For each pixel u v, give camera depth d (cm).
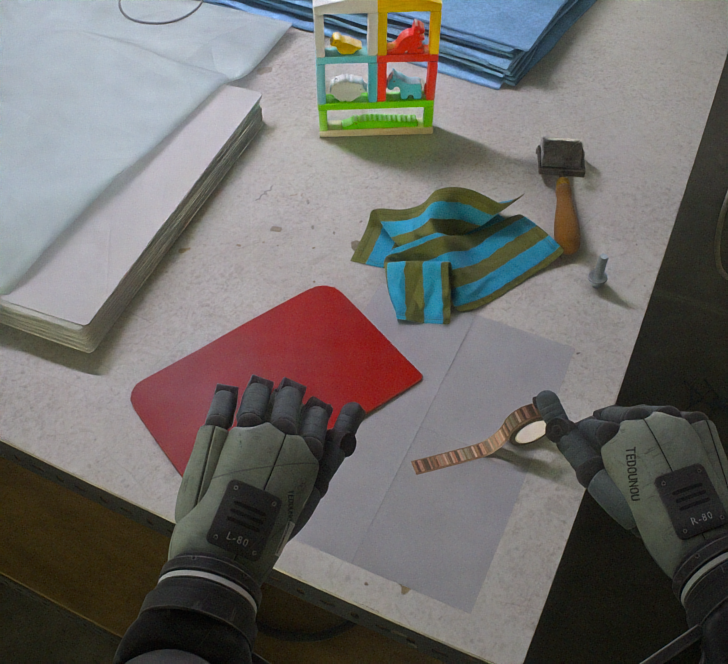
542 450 77.7
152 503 73.8
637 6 127.8
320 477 54.7
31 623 142.4
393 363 83.3
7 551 129.7
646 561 151.0
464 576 69.9
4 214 88.6
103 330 85.3
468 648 66.1
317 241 94.4
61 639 140.8
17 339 85.3
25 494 136.1
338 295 88.7
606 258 86.9
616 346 85.4
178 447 77.0
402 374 82.5
